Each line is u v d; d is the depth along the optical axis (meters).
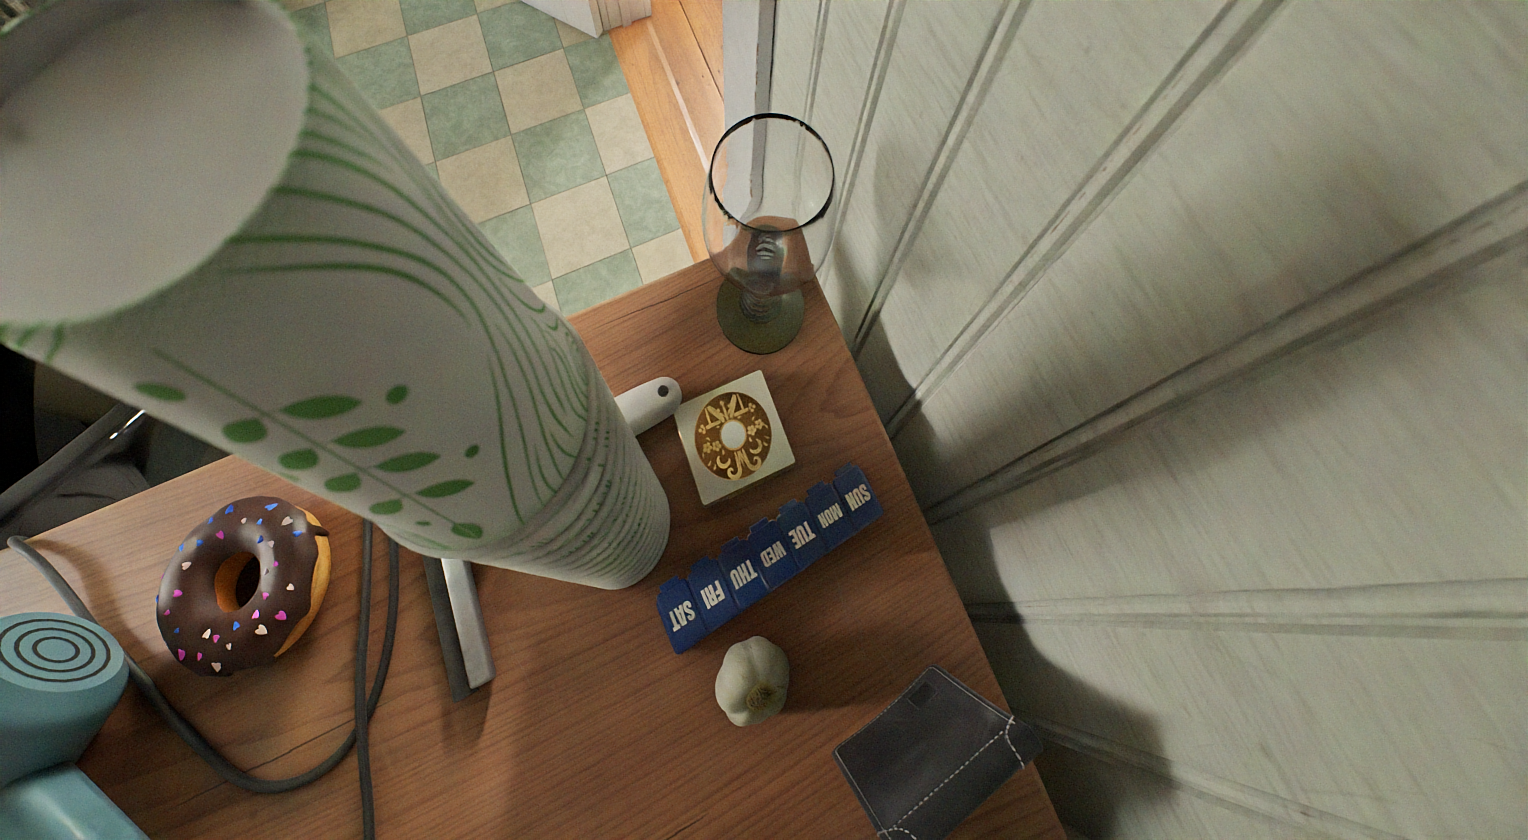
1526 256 0.122
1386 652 0.171
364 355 0.088
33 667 0.293
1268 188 0.163
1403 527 0.157
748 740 0.345
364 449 0.101
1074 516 0.294
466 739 0.344
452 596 0.357
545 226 1.469
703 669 0.358
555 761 0.341
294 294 0.075
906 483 0.398
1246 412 0.189
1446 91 0.124
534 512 0.160
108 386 0.074
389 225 0.086
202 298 0.067
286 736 0.343
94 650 0.323
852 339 0.524
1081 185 0.226
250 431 0.087
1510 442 0.132
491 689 0.352
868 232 0.422
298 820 0.329
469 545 0.156
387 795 0.334
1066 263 0.245
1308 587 0.188
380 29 1.676
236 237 0.066
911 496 0.395
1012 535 0.359
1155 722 0.283
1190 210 0.186
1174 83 0.179
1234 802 0.253
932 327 0.374
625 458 0.231
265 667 0.354
